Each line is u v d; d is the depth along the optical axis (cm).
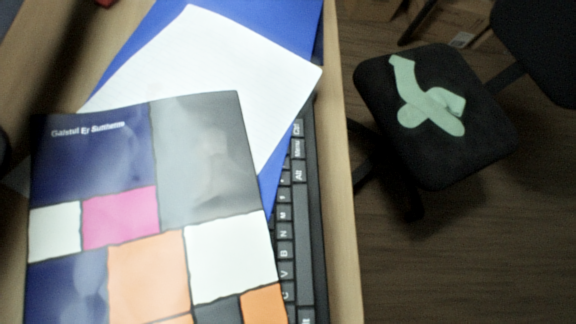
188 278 24.8
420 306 104.1
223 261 25.8
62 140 28.9
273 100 34.1
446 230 119.1
